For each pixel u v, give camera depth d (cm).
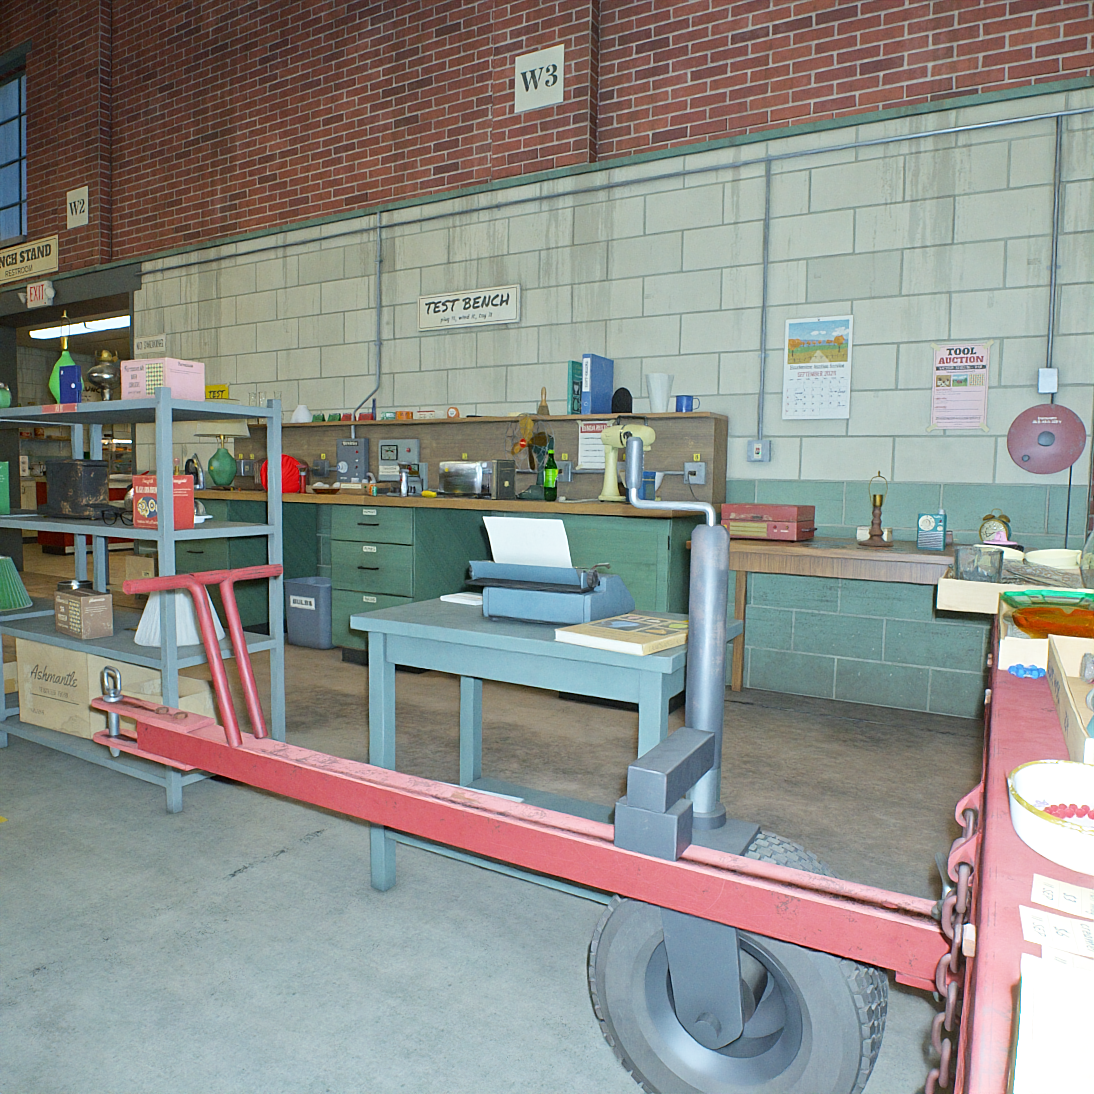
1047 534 327.7
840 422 365.2
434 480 453.7
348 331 506.6
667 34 402.6
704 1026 113.3
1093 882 44.1
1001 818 52.9
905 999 155.4
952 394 341.1
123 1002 150.1
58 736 272.2
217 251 562.2
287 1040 141.6
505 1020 148.7
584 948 172.7
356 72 502.7
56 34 662.0
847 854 218.0
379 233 486.8
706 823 123.6
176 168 593.8
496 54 440.5
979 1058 30.5
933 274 341.8
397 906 188.4
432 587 415.8
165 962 163.4
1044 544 328.3
